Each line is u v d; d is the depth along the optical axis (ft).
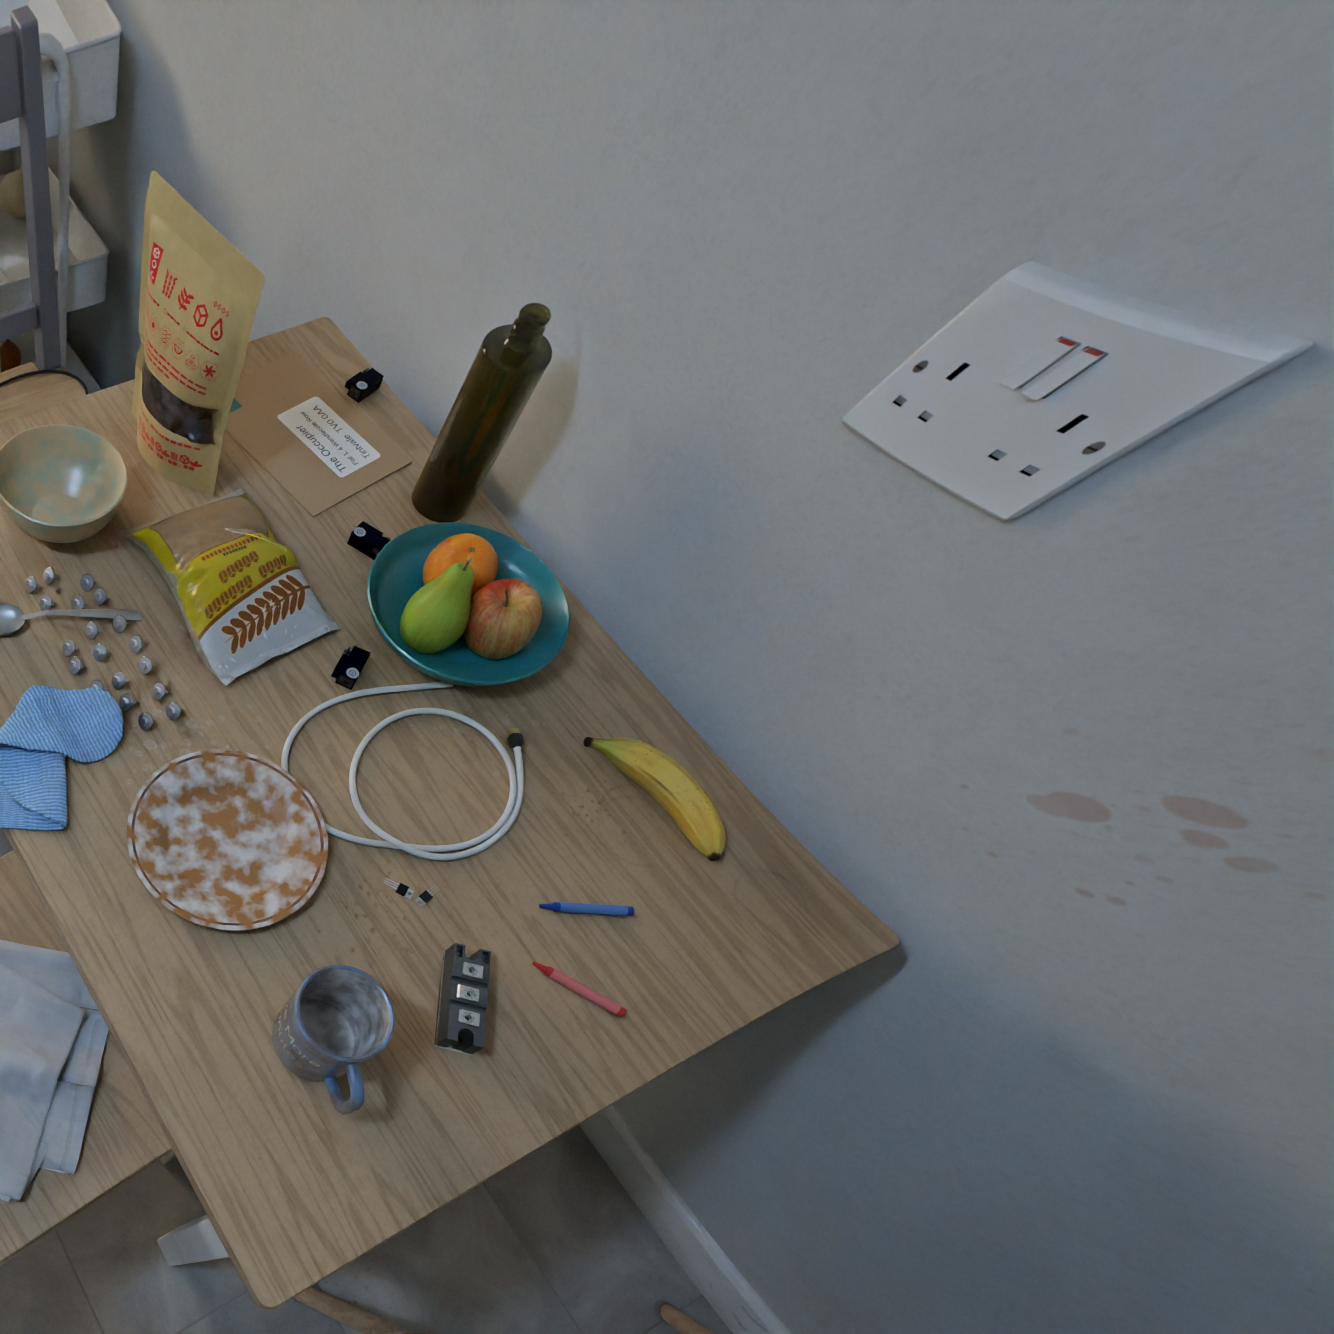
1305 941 2.666
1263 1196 2.985
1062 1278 3.429
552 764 3.188
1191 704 2.567
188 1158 2.588
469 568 3.086
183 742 3.150
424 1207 2.571
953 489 2.637
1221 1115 2.926
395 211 3.803
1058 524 2.572
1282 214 2.346
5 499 3.261
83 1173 3.436
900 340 2.657
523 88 3.245
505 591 3.157
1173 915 2.751
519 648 3.224
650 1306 4.778
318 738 3.184
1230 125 2.362
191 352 3.165
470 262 3.579
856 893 3.246
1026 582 2.635
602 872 3.027
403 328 3.986
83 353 6.807
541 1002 2.834
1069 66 2.457
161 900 2.841
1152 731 2.615
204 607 3.242
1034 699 2.707
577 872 3.022
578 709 3.287
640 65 2.973
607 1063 2.767
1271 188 2.348
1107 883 2.788
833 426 2.795
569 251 3.241
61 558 3.448
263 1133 2.627
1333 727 2.493
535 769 3.176
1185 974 2.799
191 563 3.276
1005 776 2.810
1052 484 2.534
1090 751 2.687
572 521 3.615
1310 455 2.384
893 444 2.689
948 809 2.934
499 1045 2.771
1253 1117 2.894
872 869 3.170
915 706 2.884
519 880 2.999
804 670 3.080
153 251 3.115
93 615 3.303
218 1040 2.729
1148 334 2.415
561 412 3.472
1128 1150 3.092
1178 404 2.415
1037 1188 3.310
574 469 3.516
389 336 4.074
